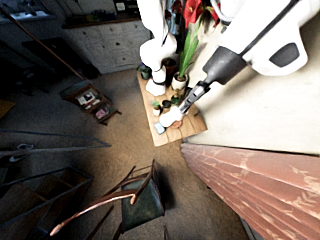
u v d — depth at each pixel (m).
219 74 0.138
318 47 0.161
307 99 0.188
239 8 0.134
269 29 0.086
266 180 0.237
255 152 0.284
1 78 1.341
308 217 0.165
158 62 0.417
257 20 0.088
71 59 1.634
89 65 1.785
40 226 0.713
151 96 0.700
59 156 1.175
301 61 0.089
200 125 0.601
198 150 0.632
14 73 1.504
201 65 0.503
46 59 1.480
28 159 1.149
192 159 0.836
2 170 0.966
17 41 1.267
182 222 0.917
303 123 0.202
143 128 1.372
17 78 1.267
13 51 1.349
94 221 0.907
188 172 1.124
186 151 1.004
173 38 0.382
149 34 1.448
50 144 1.241
